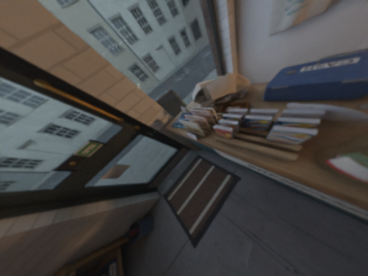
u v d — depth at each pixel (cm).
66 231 60.0
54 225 53.9
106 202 79.8
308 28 65.5
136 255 93.8
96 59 37.9
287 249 57.0
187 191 108.8
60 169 56.4
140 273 83.6
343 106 26.4
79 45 33.9
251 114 30.1
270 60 91.5
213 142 40.8
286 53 81.8
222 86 42.5
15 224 46.5
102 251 84.7
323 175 20.5
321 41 67.8
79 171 63.0
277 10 62.3
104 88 43.1
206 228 80.9
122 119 66.6
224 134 33.8
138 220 101.3
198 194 100.9
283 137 23.5
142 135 83.7
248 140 32.0
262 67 100.0
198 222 85.8
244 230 69.9
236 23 79.7
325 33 64.1
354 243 49.0
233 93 45.7
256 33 79.4
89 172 67.5
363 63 23.7
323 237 53.9
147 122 64.7
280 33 73.3
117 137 69.9
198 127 38.1
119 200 87.7
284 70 36.3
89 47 35.5
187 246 79.7
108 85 43.6
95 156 65.7
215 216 83.0
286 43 76.6
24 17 26.2
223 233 74.2
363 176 15.2
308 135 18.9
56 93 43.7
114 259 88.1
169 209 106.4
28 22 26.8
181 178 123.8
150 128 79.3
